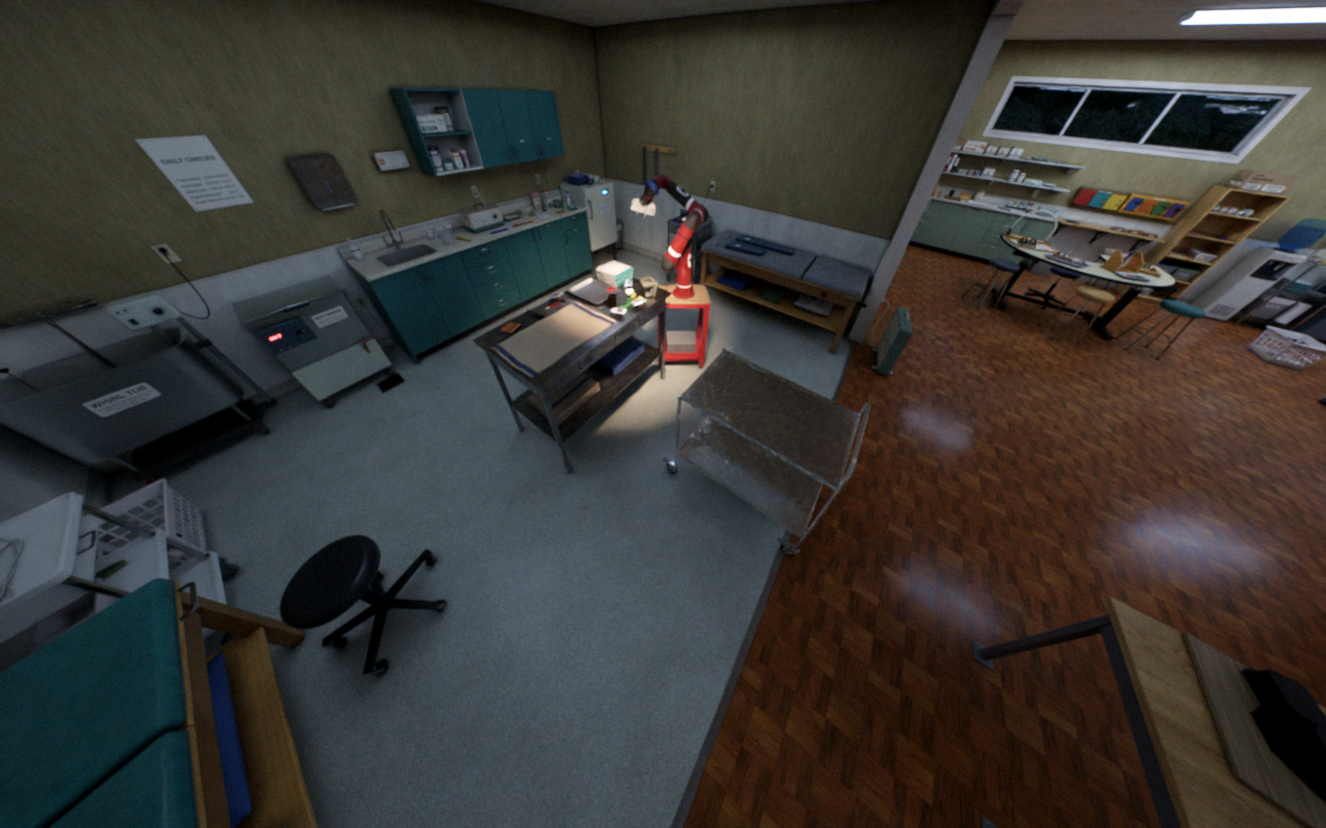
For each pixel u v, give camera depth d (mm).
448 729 1273
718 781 1199
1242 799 714
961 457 2407
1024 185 5148
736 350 3353
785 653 1510
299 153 2252
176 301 2020
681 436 2497
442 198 3153
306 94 2176
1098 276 3471
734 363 1998
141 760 736
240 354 2355
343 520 1895
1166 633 971
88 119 1577
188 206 1935
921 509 2082
